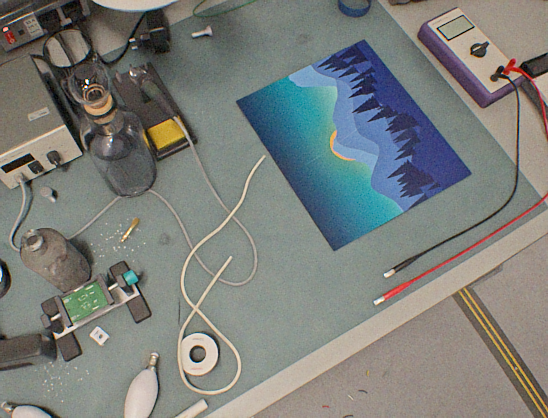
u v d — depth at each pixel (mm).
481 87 801
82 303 652
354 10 875
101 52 866
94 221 755
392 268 723
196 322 703
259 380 676
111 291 704
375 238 746
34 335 639
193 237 746
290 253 738
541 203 766
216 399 667
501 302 1625
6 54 867
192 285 721
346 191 769
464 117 819
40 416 627
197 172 784
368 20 888
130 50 865
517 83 808
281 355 687
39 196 770
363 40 869
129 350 689
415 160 787
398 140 800
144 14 889
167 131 781
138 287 720
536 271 1661
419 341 1582
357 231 746
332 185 772
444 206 764
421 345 1578
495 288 1641
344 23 886
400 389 1532
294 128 808
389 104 823
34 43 874
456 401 1519
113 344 692
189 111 823
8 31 810
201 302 712
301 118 814
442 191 773
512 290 1639
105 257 736
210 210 762
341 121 812
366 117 815
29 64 747
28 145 702
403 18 893
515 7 907
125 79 830
